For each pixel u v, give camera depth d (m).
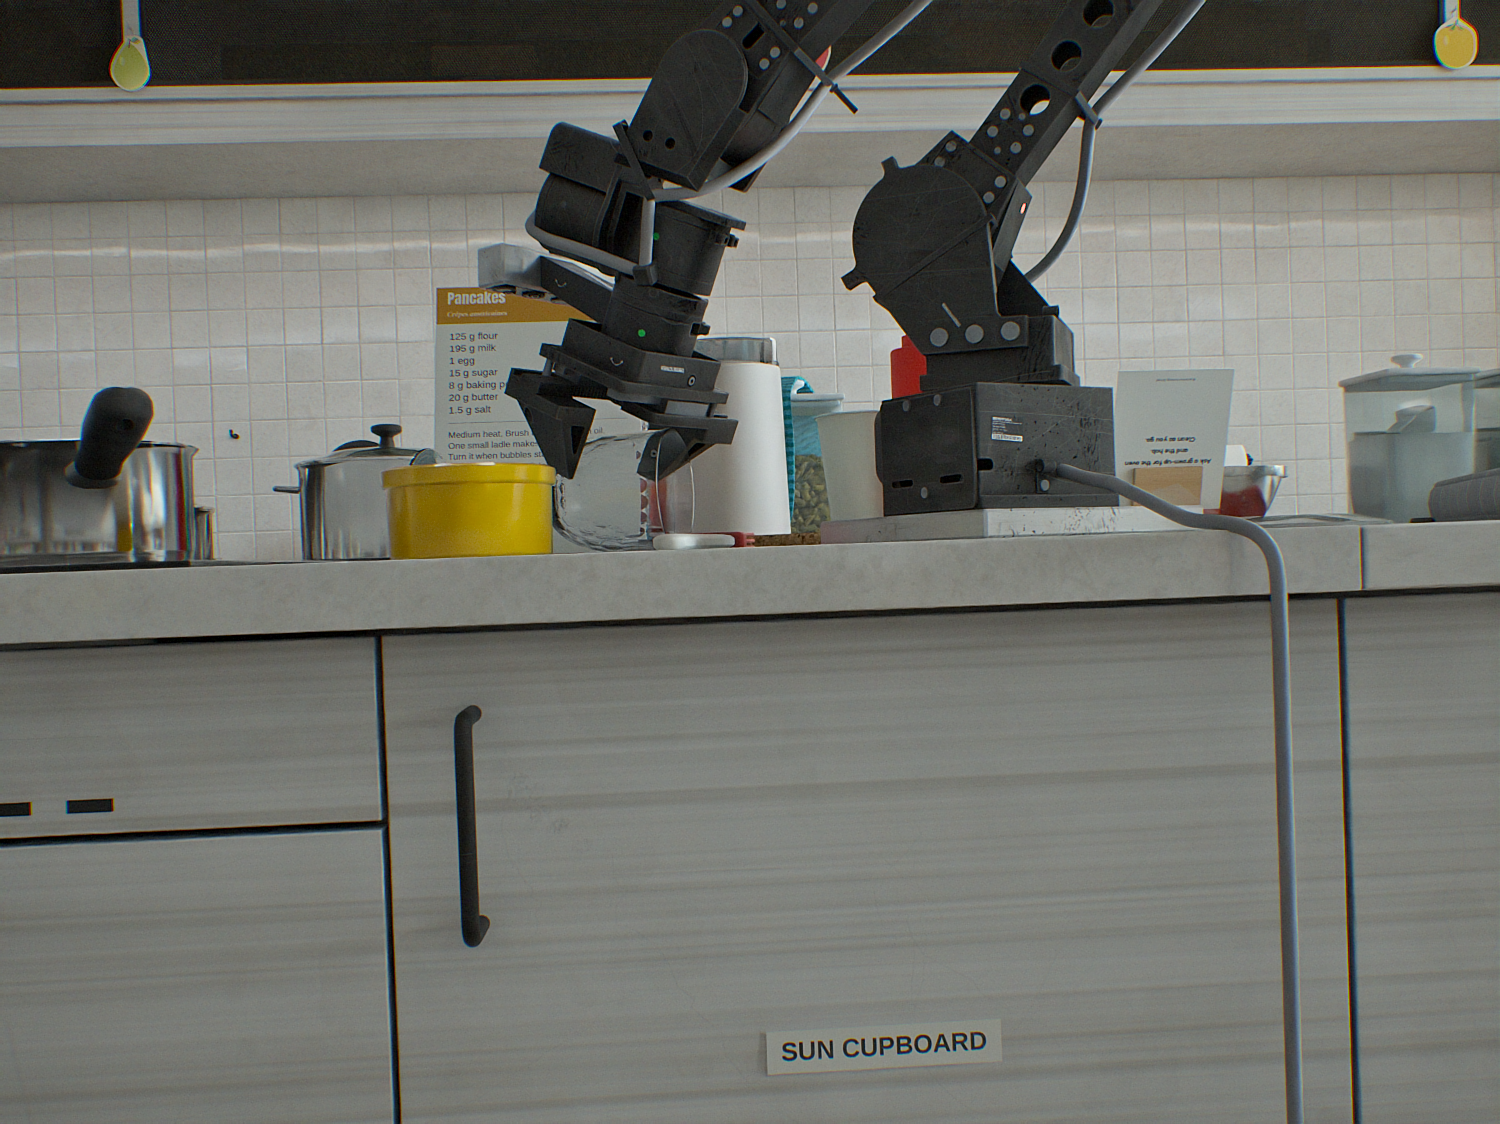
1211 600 0.709
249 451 4.280
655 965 0.674
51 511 0.853
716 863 0.676
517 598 0.643
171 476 0.901
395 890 0.666
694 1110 0.676
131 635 0.633
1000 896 0.684
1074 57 0.808
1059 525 0.735
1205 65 3.765
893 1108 0.682
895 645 0.679
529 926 0.670
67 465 0.855
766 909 0.677
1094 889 0.687
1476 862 0.699
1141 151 4.116
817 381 4.384
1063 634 0.684
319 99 3.645
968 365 0.784
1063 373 0.770
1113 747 0.687
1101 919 0.688
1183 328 4.453
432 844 0.667
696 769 0.674
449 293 1.082
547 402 0.843
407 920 0.667
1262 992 0.693
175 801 0.660
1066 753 0.685
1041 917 0.686
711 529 1.101
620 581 0.646
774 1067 0.678
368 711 0.664
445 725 0.667
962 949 0.683
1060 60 0.810
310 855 0.664
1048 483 0.769
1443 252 4.501
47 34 3.586
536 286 0.927
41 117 3.603
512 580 0.643
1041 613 0.684
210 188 4.144
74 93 3.586
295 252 4.281
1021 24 3.739
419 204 4.301
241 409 4.277
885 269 0.790
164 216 4.255
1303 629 0.692
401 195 4.298
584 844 0.672
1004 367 0.777
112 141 3.614
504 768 0.669
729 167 0.881
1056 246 0.861
